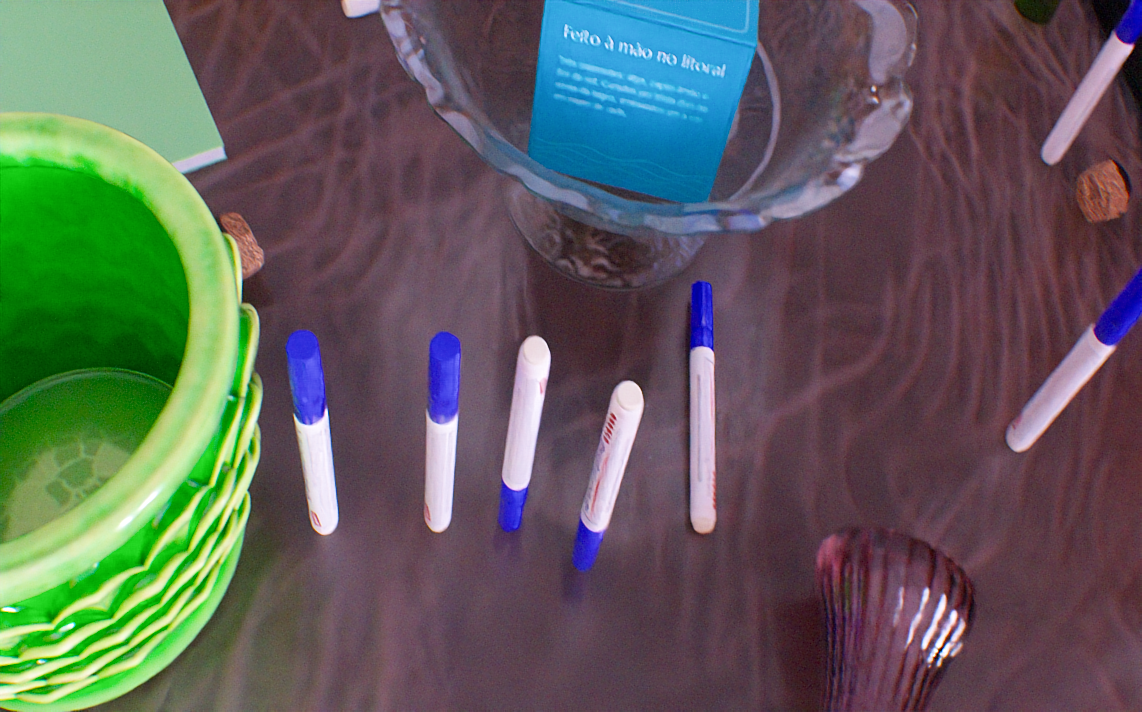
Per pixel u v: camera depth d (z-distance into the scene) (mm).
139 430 523
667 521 554
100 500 357
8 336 499
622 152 540
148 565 386
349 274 602
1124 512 600
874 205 691
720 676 516
